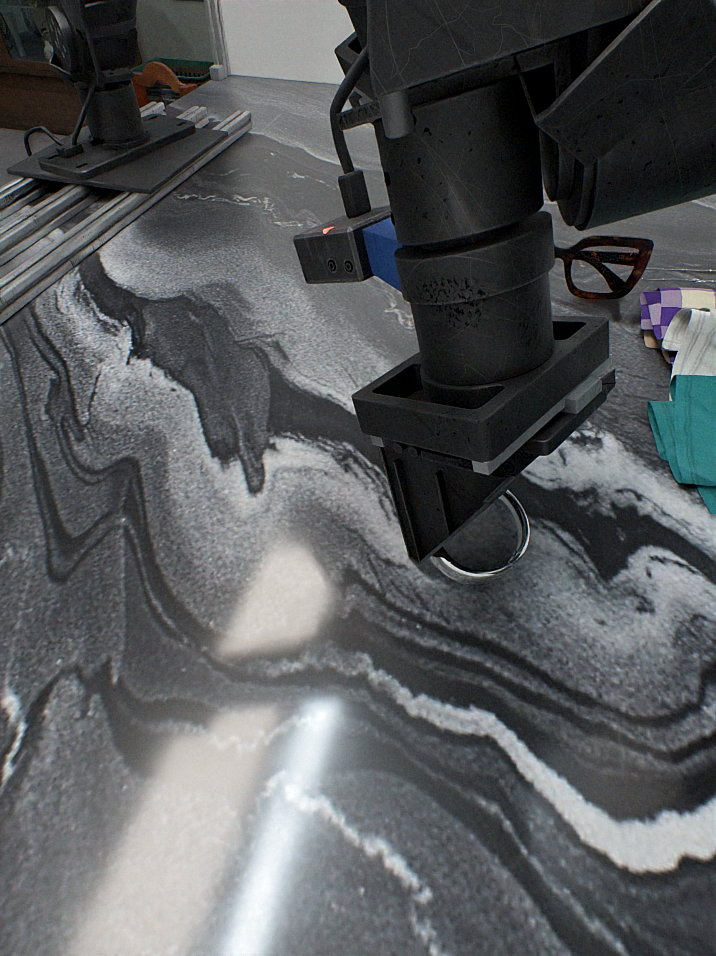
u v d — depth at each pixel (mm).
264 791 240
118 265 536
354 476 358
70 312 483
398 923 211
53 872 222
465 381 223
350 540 325
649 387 414
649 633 287
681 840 228
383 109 160
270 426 388
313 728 257
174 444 377
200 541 325
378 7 141
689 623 290
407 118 161
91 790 241
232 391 413
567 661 277
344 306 487
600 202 184
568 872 221
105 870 222
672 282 510
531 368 220
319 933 209
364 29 288
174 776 244
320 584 306
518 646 282
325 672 274
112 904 215
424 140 179
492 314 205
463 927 210
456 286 200
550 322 221
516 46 146
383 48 147
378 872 221
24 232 550
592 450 372
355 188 250
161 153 654
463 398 226
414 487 270
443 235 194
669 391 411
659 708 262
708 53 147
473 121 173
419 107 174
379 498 346
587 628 289
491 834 229
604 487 351
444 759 248
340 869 222
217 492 350
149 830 231
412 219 198
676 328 421
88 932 209
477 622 291
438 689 268
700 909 213
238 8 887
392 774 244
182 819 233
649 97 156
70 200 595
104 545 324
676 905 214
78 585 307
